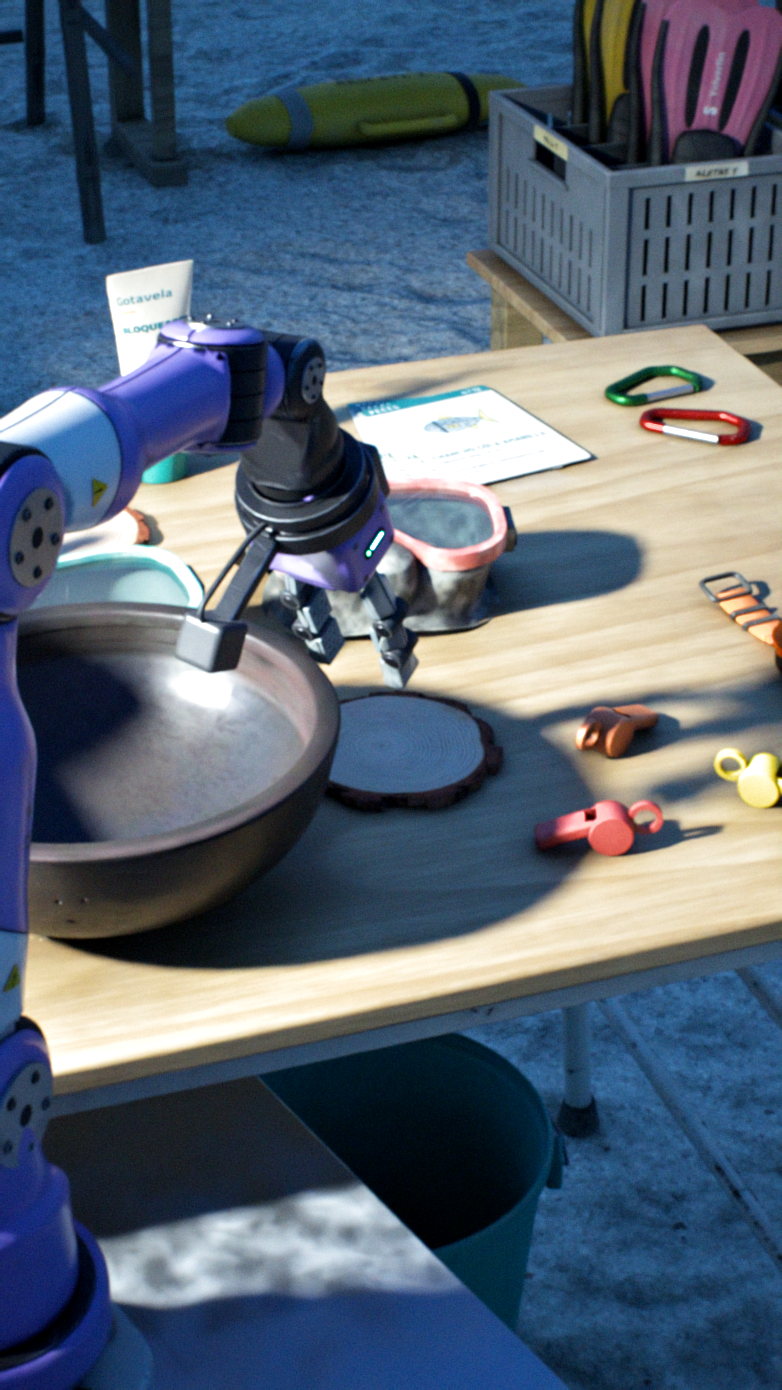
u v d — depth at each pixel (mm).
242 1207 1189
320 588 1240
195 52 5386
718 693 1392
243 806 1115
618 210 2964
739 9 3100
